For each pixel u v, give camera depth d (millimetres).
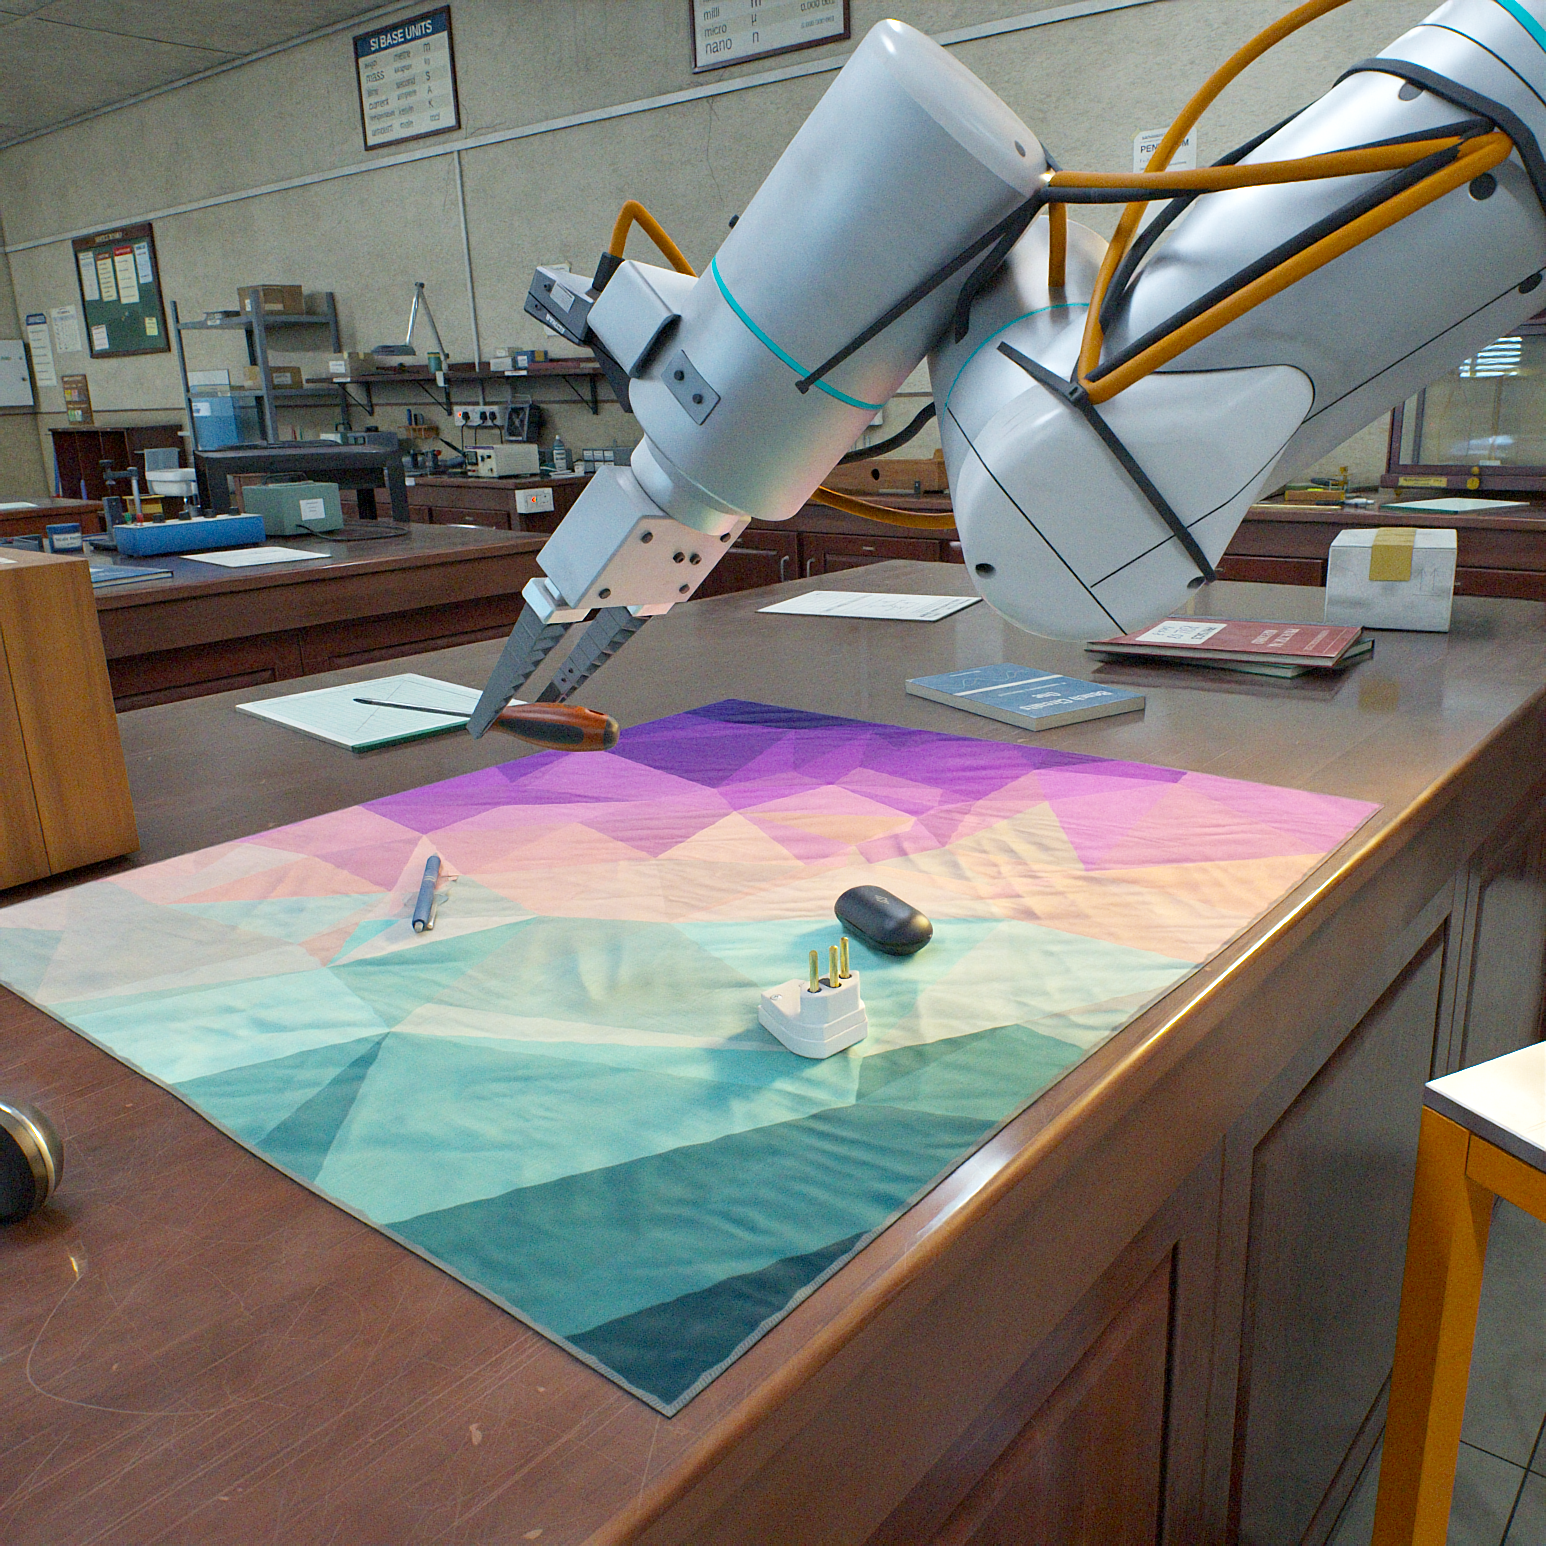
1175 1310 838
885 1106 611
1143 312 447
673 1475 413
